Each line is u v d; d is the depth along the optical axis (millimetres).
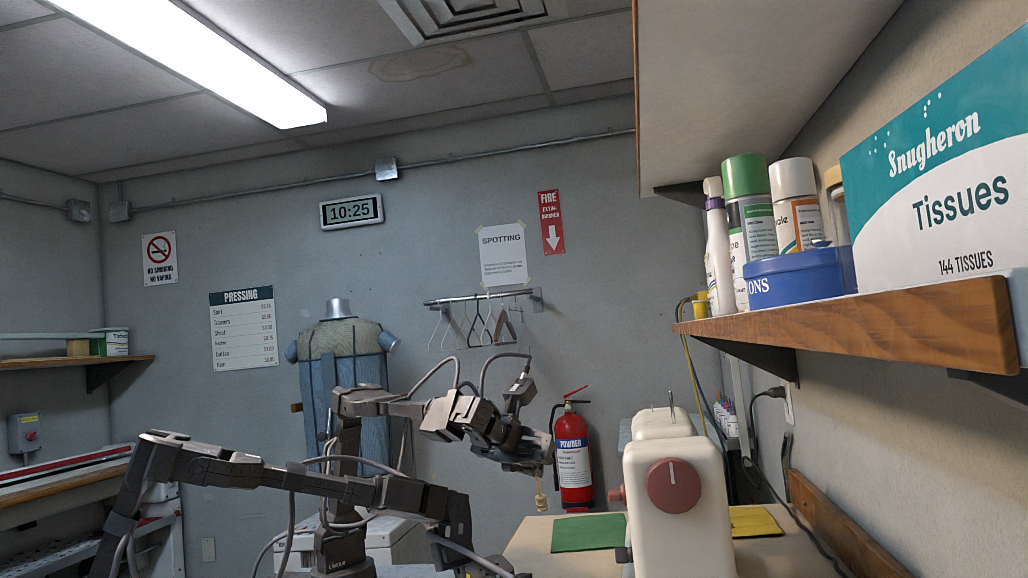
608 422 2848
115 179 3378
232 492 3184
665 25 681
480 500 2940
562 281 2923
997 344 128
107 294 3391
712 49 753
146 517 3163
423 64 2396
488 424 1012
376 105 2740
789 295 615
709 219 1207
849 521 1084
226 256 3266
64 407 3092
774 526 1326
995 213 245
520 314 2834
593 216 2913
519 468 1093
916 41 669
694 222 2824
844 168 379
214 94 2464
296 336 3165
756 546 1238
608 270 2886
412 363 3040
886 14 708
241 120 2755
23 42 1964
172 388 3283
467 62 2417
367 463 881
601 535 1390
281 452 3145
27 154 2897
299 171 3213
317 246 3170
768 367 1388
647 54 748
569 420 2728
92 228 3374
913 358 169
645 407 2820
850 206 377
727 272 1163
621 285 2871
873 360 907
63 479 2681
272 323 3189
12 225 2939
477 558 725
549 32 2248
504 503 2917
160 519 3033
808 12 685
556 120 2971
